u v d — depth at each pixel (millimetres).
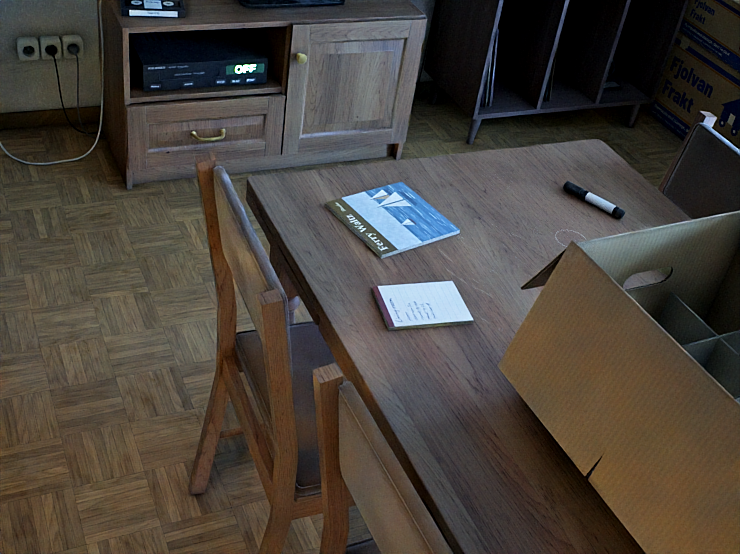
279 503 1608
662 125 3977
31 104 3236
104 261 2740
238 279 1608
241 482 2165
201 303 2649
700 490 1063
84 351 2434
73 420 2244
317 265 1619
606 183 1987
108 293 2629
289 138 3161
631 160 3687
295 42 2948
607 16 3563
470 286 1631
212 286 2716
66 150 3187
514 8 3629
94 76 3267
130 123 2886
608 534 1238
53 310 2542
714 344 1356
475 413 1384
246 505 2115
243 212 1502
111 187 3047
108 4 2858
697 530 1062
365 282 1600
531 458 1328
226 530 2055
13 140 3191
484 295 1616
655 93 3807
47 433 2202
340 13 3020
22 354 2395
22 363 2370
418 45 3144
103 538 1996
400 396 1391
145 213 2958
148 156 2983
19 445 2163
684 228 1347
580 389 1217
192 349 2495
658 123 3988
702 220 1356
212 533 2044
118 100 2945
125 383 2364
